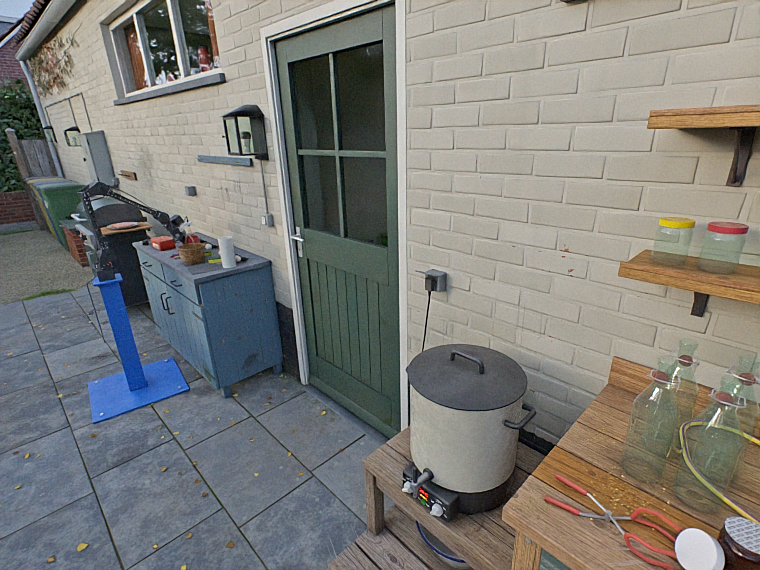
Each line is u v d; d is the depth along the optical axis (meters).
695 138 0.939
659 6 0.924
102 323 3.751
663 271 0.877
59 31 4.951
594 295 1.198
